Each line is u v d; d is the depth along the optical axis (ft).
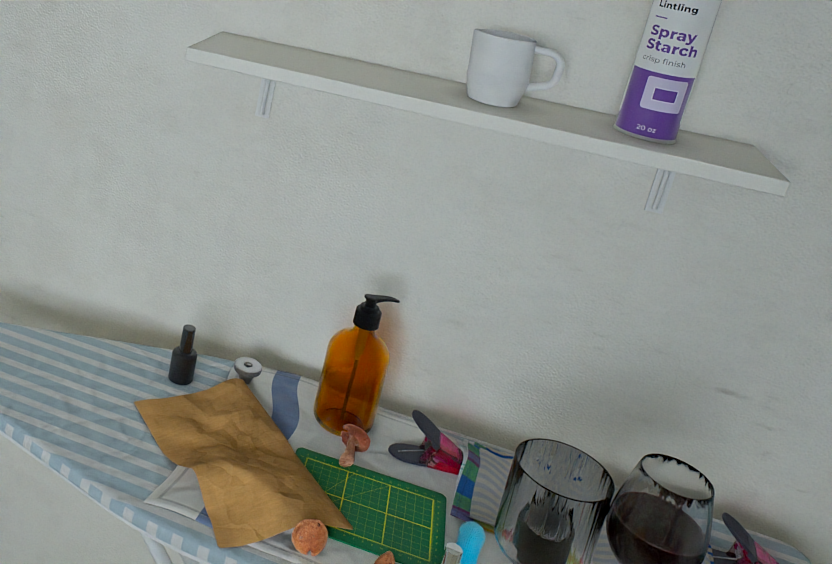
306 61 3.655
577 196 3.646
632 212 3.584
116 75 4.280
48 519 5.011
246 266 4.245
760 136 3.367
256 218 4.175
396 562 2.999
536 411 3.892
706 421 3.649
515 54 3.288
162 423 3.512
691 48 3.083
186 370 3.795
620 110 3.278
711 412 3.635
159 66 4.190
